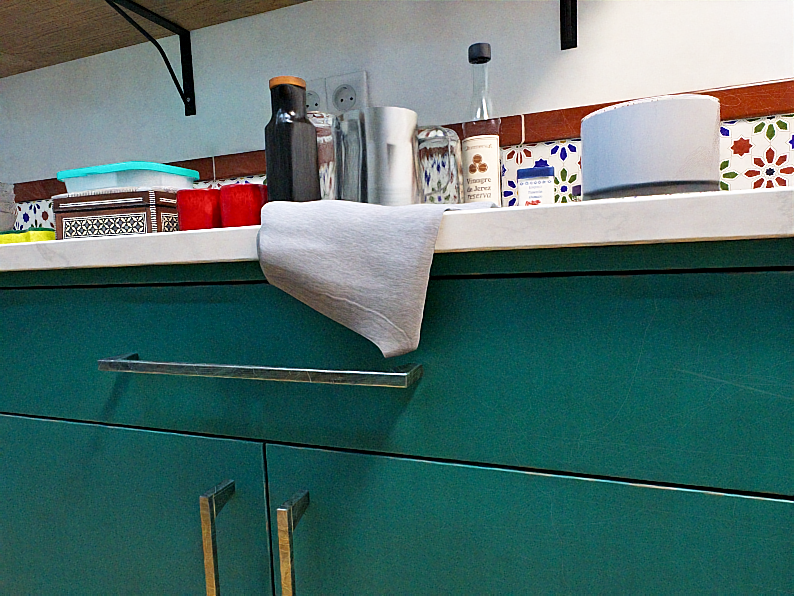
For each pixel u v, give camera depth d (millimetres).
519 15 796
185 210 600
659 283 347
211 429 499
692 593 358
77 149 1158
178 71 1038
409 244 374
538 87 796
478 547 411
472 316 396
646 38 738
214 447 500
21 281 578
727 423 341
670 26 726
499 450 398
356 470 445
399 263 376
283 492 475
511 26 802
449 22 836
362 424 439
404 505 432
